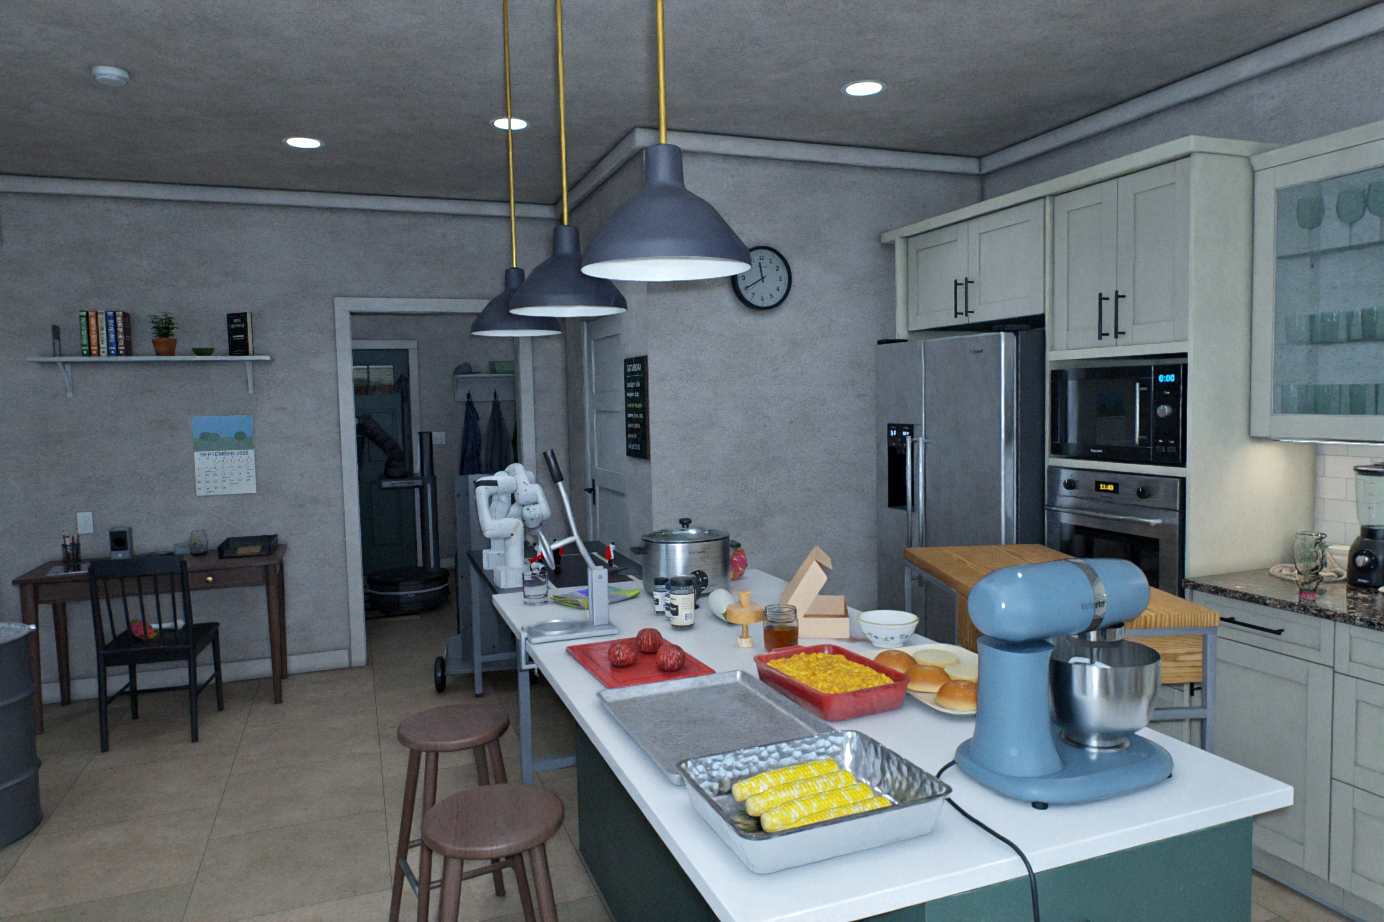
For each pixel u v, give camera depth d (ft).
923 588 13.172
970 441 12.022
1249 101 10.878
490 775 12.181
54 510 15.499
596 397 16.692
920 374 13.004
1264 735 9.029
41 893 9.461
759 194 13.978
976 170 15.209
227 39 9.642
